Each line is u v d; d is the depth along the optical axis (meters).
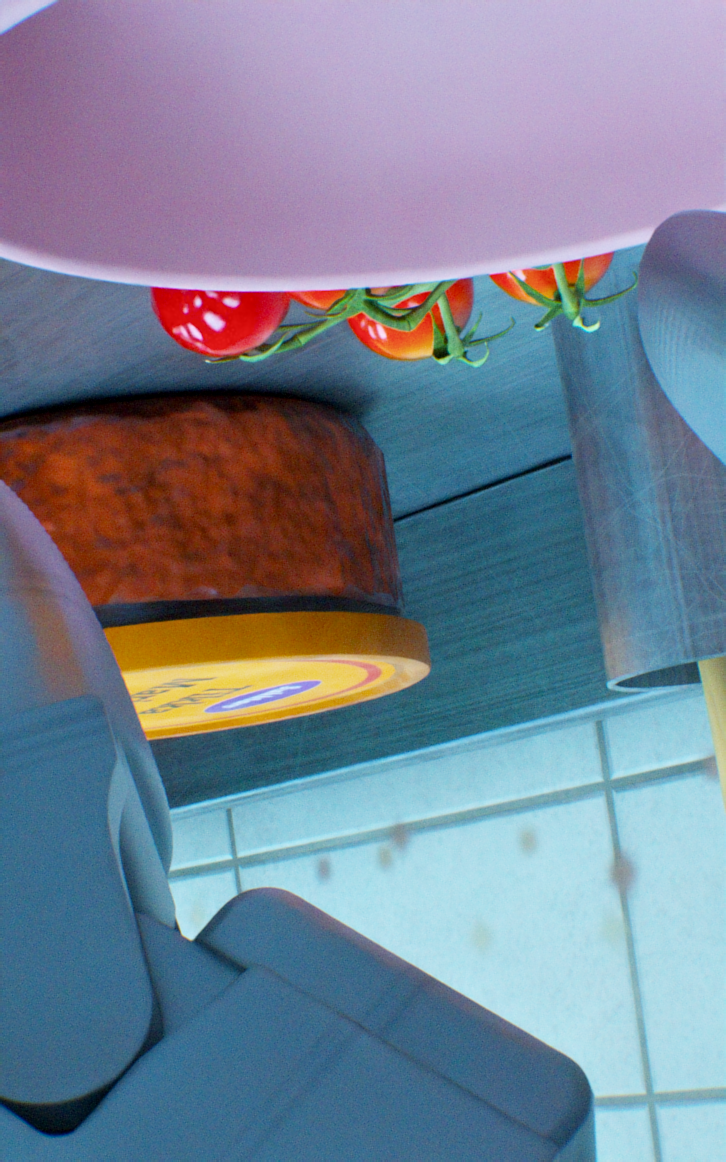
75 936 0.122
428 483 0.714
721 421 0.196
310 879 0.828
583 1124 0.115
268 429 0.565
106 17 0.287
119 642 0.539
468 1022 0.118
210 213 0.301
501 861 0.750
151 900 0.143
